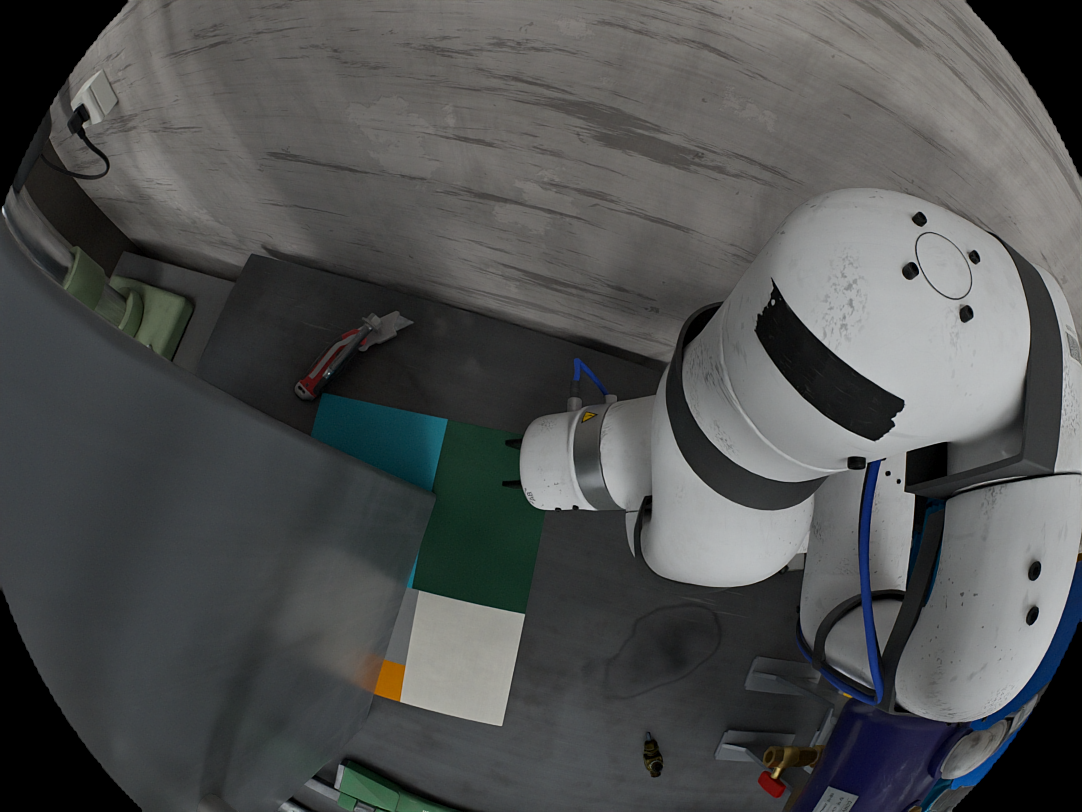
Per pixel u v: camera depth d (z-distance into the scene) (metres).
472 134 0.325
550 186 0.360
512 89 0.272
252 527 0.185
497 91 0.277
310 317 0.603
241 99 0.317
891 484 0.266
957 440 0.118
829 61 0.173
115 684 0.088
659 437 0.236
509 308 0.603
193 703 0.141
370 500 0.333
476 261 0.513
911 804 0.159
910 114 0.173
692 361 0.192
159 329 0.655
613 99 0.259
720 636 0.516
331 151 0.380
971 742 0.142
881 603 0.220
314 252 0.608
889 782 0.189
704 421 0.184
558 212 0.390
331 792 0.424
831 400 0.110
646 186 0.326
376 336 0.584
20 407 0.055
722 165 0.280
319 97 0.310
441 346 0.597
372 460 0.556
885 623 0.177
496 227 0.439
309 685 0.283
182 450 0.130
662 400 0.236
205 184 0.483
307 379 0.561
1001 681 0.071
